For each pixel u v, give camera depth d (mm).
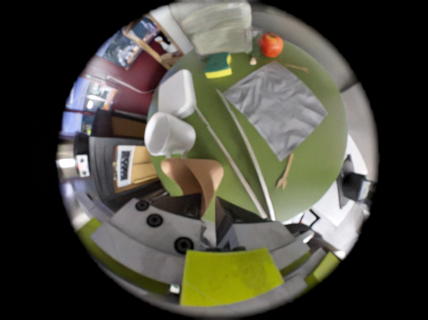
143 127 730
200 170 85
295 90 122
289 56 102
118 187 467
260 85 148
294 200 144
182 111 188
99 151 217
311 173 129
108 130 274
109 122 315
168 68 603
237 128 174
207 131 194
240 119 171
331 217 121
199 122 198
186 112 195
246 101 162
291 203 146
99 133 201
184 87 172
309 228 241
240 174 174
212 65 150
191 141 184
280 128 147
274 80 135
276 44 74
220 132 185
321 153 117
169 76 226
